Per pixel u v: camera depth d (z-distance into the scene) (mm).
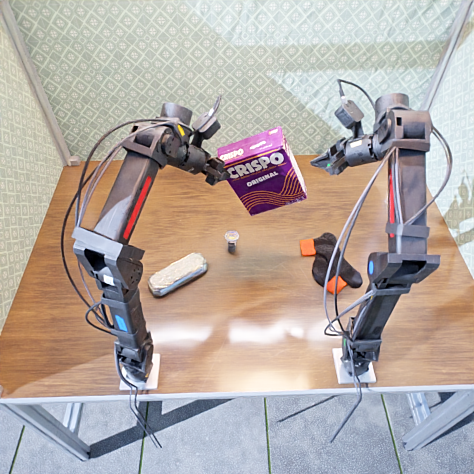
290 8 1155
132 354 909
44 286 1185
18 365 1030
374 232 1301
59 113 1396
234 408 1684
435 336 1064
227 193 1429
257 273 1204
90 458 1571
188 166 844
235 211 1371
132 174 707
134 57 1252
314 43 1233
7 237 1136
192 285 1180
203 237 1298
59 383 999
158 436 1619
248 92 1353
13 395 981
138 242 1289
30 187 1276
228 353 1042
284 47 1240
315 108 1406
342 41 1230
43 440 1616
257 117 1428
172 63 1270
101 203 1406
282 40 1224
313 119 1440
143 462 1559
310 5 1150
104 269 726
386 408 1678
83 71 1283
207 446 1593
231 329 1086
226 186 1452
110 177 1493
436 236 1286
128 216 692
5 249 1125
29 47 1221
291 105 1395
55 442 1339
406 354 1033
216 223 1337
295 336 1070
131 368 953
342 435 1611
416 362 1019
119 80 1309
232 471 1535
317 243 1253
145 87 1330
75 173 1511
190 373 1010
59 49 1228
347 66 1292
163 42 1219
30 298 1159
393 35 1220
